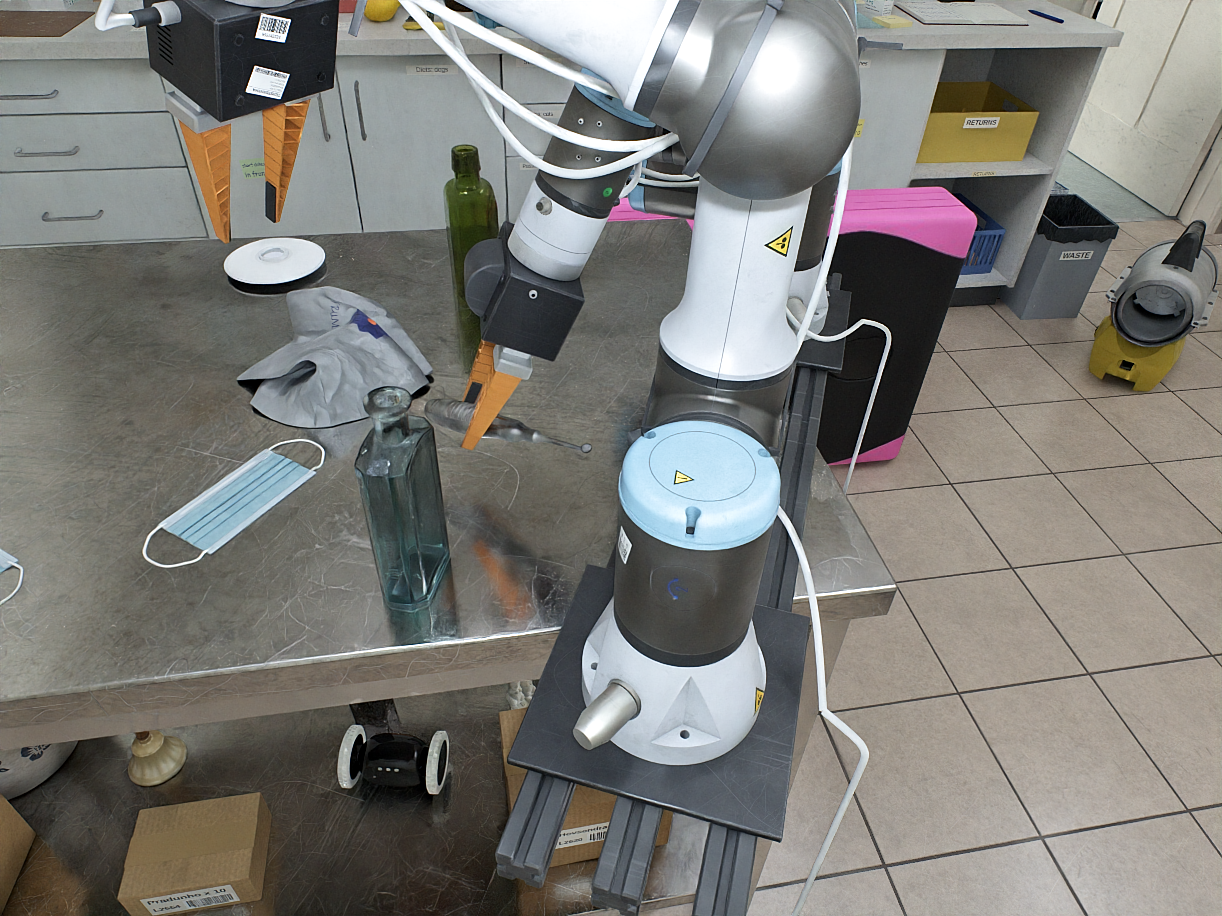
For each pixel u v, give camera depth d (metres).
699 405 0.519
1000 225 2.780
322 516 0.759
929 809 1.509
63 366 0.921
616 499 0.790
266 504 0.766
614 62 0.341
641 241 1.207
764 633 0.630
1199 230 2.418
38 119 1.971
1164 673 1.756
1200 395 2.551
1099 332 2.577
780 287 0.494
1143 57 3.646
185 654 0.640
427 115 2.124
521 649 0.678
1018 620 1.851
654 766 0.545
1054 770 1.577
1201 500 2.181
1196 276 2.399
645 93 0.342
